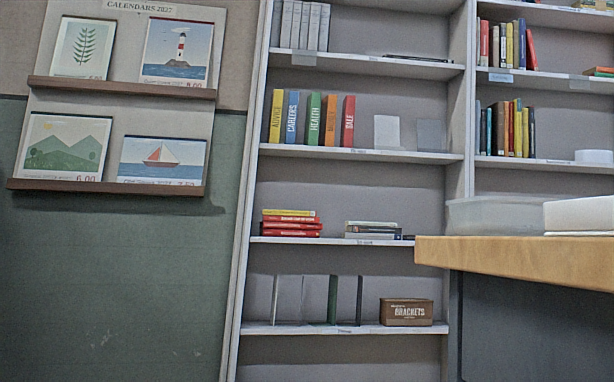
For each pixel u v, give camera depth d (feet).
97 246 9.530
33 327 9.086
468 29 9.708
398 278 9.407
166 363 9.362
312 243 8.437
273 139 8.730
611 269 1.261
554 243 1.487
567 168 9.949
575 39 11.115
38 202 9.492
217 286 9.777
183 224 9.882
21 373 8.918
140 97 10.161
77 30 10.133
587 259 1.347
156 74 10.204
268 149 8.715
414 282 9.447
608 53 11.201
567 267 1.420
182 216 9.907
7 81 9.802
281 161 9.431
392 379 9.042
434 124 9.657
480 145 9.473
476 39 9.831
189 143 10.119
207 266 9.814
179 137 10.118
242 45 10.790
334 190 9.507
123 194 9.789
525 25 10.138
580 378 1.558
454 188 9.485
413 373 9.128
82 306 9.292
